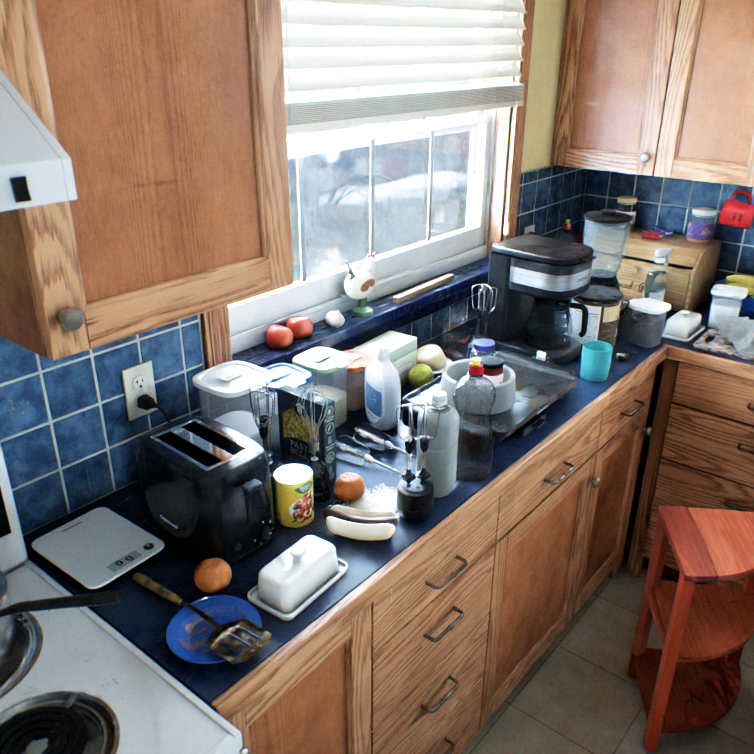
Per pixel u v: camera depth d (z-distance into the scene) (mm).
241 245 1253
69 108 964
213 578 1249
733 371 2210
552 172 2701
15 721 1019
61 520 1469
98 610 1237
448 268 2440
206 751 992
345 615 1255
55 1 915
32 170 792
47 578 1305
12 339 1097
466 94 2083
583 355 2064
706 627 1984
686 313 2384
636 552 2674
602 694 2218
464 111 2096
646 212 2825
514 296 2200
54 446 1423
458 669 1743
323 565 1279
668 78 2344
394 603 1410
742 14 2163
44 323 1014
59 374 1389
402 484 1460
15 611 1081
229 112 1161
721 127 2294
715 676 2163
